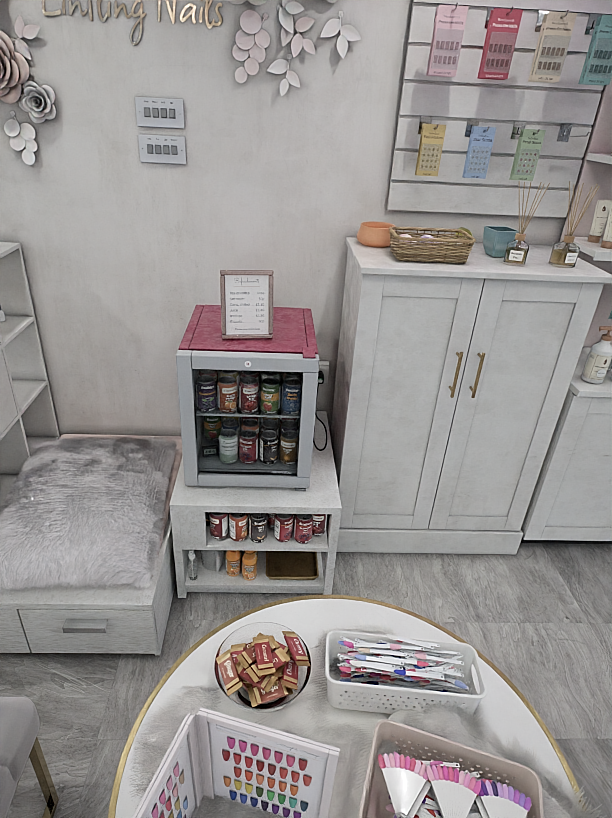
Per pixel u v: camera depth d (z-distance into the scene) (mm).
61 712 1606
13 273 2003
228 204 1934
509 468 2064
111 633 1689
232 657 1147
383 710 1117
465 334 1771
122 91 1751
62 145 1825
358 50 1712
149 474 1935
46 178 1875
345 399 1962
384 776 944
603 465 2056
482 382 1872
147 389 2301
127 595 1654
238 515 1850
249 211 1948
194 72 1730
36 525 1645
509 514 2171
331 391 2330
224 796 957
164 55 1705
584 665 1825
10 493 1804
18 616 1639
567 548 2318
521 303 1731
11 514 1706
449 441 1984
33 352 2164
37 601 1619
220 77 1739
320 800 871
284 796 893
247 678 1113
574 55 1702
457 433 1967
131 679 1707
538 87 1752
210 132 1817
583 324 1765
